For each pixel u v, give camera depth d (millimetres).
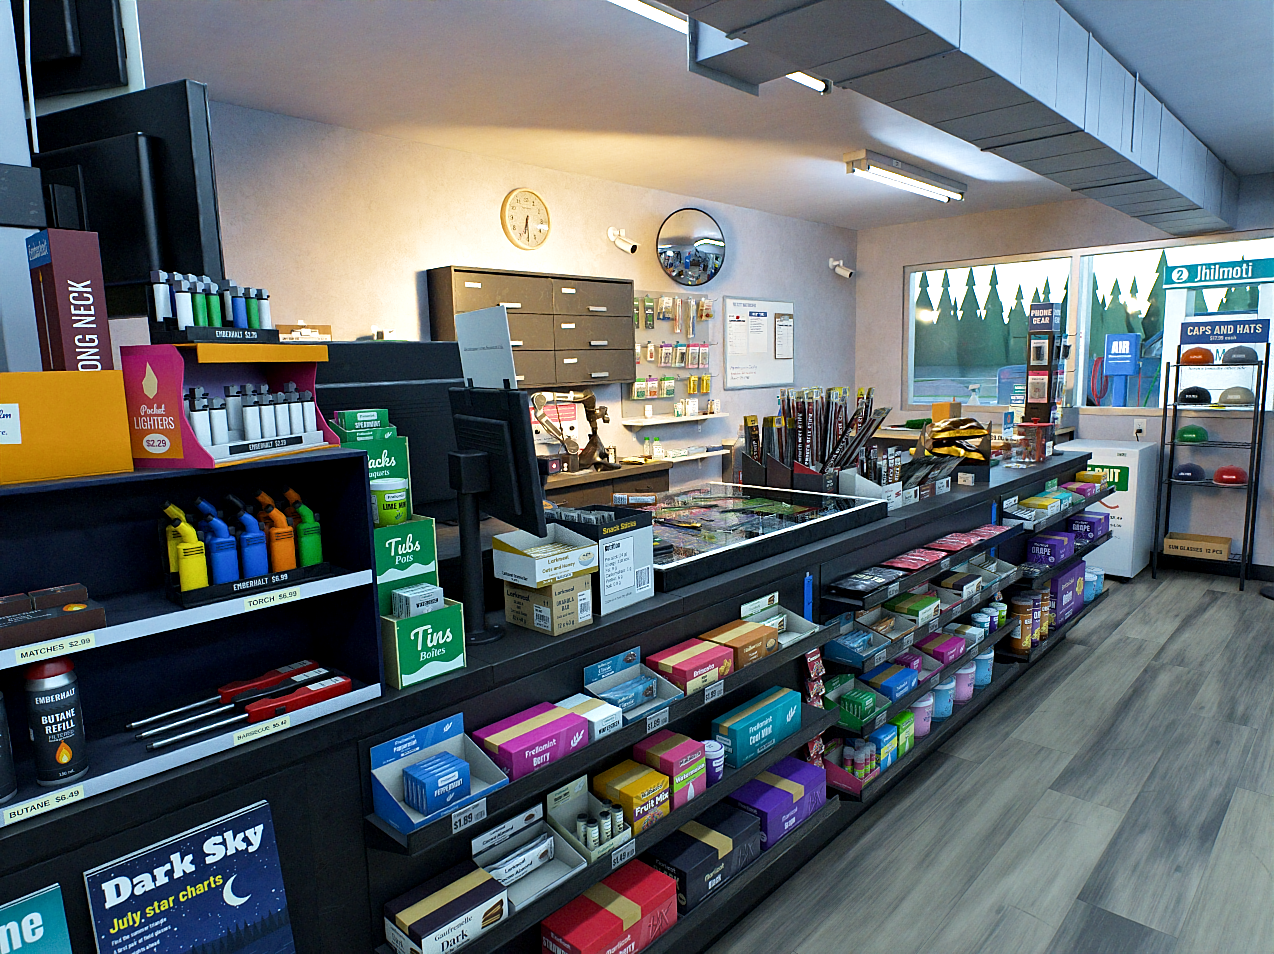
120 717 1163
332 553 1289
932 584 2669
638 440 4867
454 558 1587
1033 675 3649
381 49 2577
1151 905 2126
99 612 967
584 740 1387
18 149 1088
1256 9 2443
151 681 1203
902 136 3769
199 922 1020
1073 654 3888
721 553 1914
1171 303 9269
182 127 1111
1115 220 5322
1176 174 3599
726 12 1638
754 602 1930
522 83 2923
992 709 3314
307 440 1224
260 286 3198
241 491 1275
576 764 1363
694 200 5066
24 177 1088
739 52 1919
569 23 2416
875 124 3560
